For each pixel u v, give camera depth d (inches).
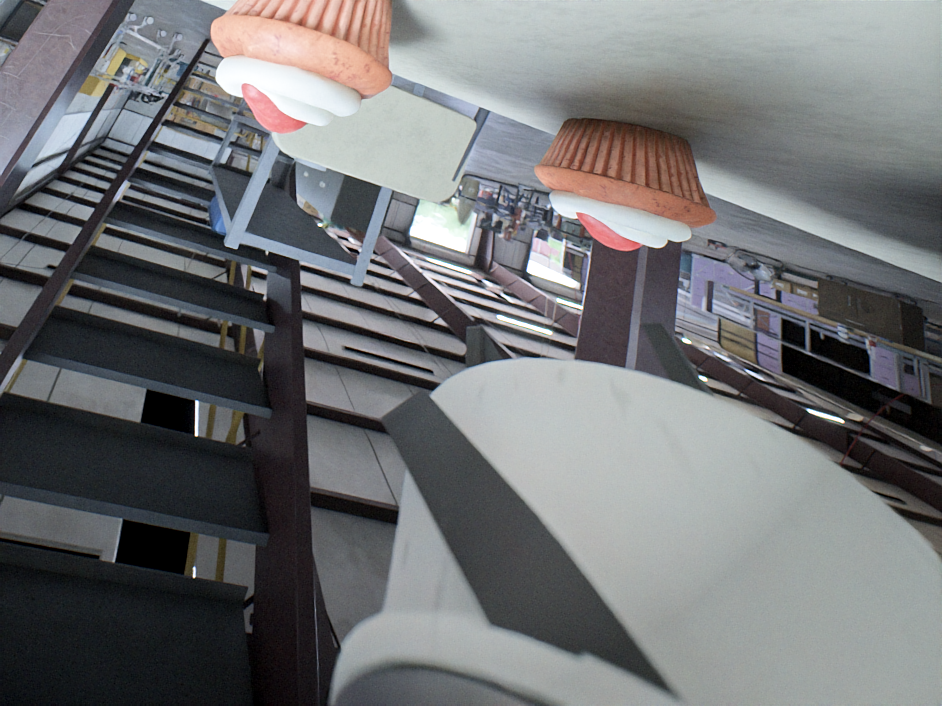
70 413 51.51
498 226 441.66
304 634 35.72
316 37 4.44
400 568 2.31
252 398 58.23
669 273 28.08
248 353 266.39
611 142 8.00
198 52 147.60
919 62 3.58
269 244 39.46
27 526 148.19
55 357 51.93
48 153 421.05
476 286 664.82
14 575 39.32
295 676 33.79
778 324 494.82
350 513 199.04
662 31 4.47
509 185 412.01
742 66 4.62
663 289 27.66
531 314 617.45
